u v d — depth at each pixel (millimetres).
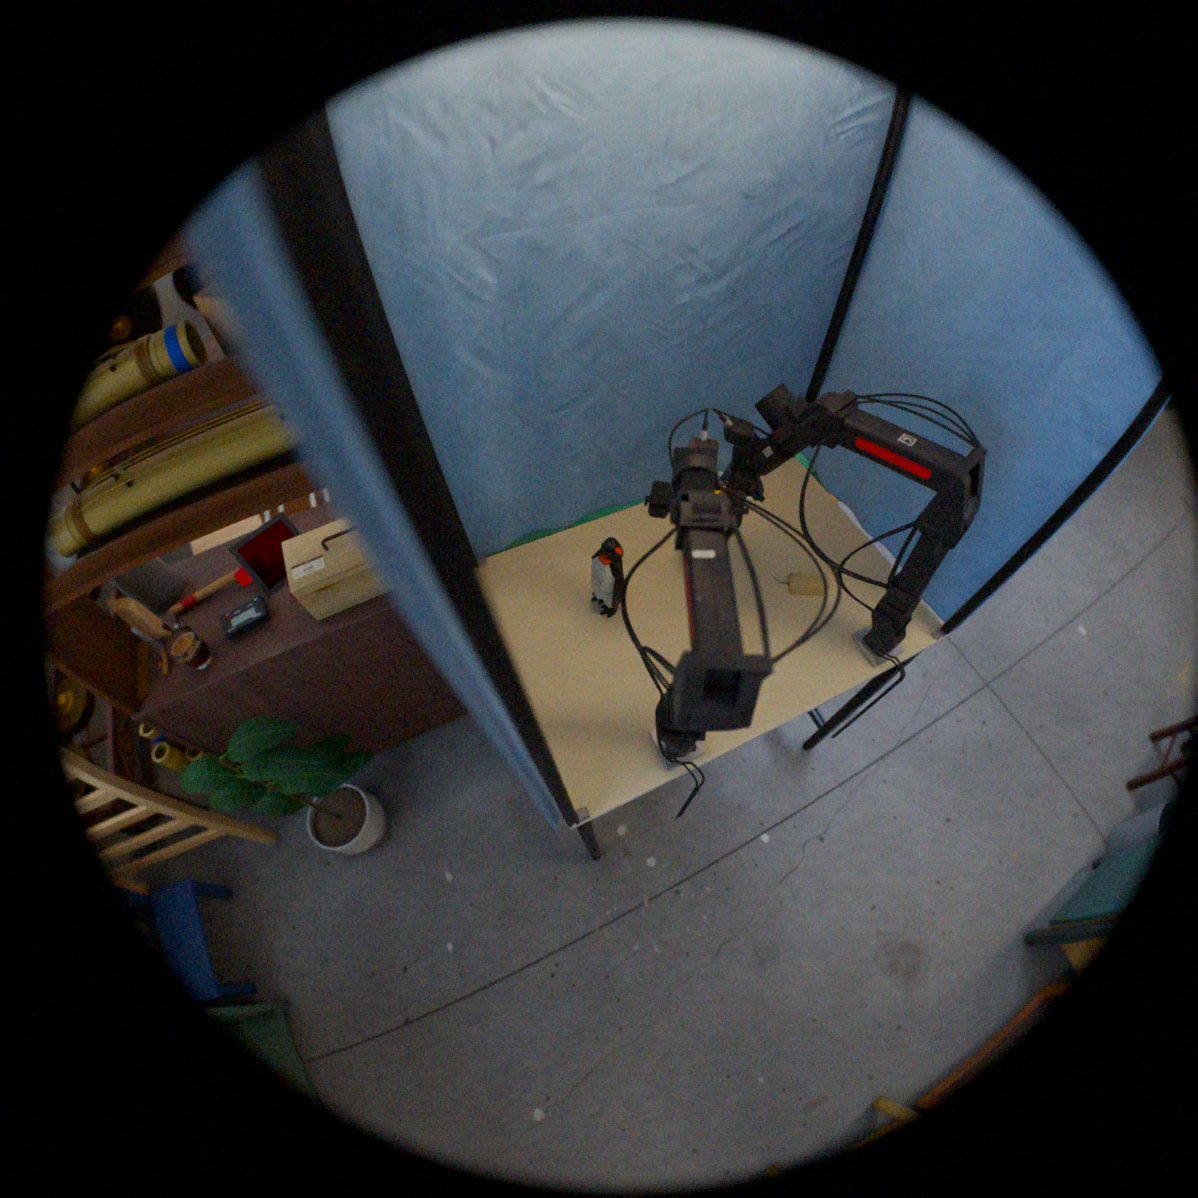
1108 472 641
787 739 1853
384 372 141
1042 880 1574
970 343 798
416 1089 1265
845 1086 1281
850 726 1880
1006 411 795
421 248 626
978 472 697
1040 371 713
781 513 1245
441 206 595
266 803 1322
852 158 760
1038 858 1614
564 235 694
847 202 829
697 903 1568
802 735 1861
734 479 938
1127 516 2506
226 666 1102
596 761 924
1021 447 785
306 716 1370
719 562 601
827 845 1660
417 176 554
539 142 582
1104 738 1842
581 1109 1261
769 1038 1364
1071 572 2283
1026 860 1613
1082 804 1707
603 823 1693
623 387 977
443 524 198
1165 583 2267
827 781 1773
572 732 952
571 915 1545
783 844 1663
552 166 612
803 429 815
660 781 907
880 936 1508
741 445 875
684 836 1675
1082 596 2209
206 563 1254
